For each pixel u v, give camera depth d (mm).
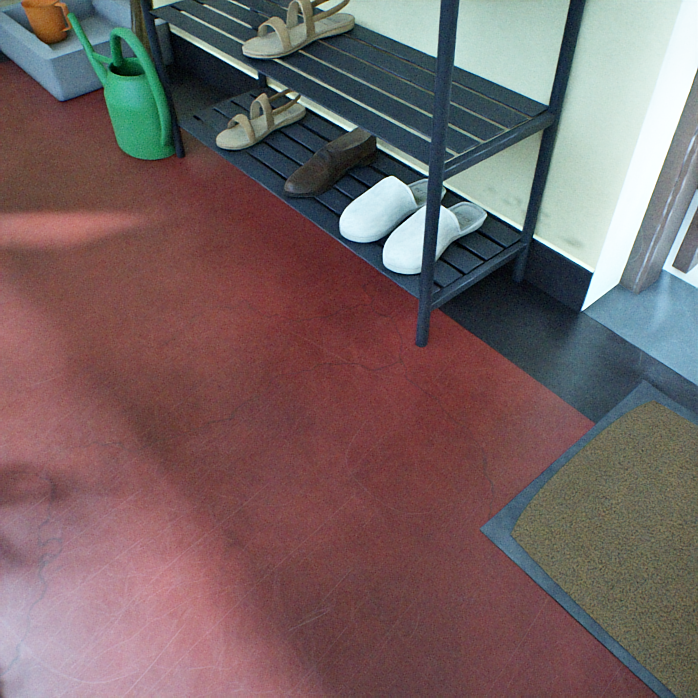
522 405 1054
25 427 1046
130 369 1128
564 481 949
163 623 825
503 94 1037
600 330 1165
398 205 1199
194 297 1252
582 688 759
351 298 1239
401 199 1200
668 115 958
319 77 1095
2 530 920
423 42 1170
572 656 785
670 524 895
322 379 1102
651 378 1085
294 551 890
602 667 775
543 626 811
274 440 1018
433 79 1080
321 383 1096
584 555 869
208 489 960
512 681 767
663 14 816
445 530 906
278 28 1135
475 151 925
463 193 1292
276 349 1153
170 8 1350
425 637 806
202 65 1884
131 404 1075
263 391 1087
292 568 873
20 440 1029
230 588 856
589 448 988
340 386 1091
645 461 968
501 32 1027
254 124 1488
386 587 852
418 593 845
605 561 862
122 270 1315
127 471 985
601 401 1055
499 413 1044
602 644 792
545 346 1142
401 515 924
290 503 941
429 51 1170
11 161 1628
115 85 1505
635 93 902
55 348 1168
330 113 1513
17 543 905
